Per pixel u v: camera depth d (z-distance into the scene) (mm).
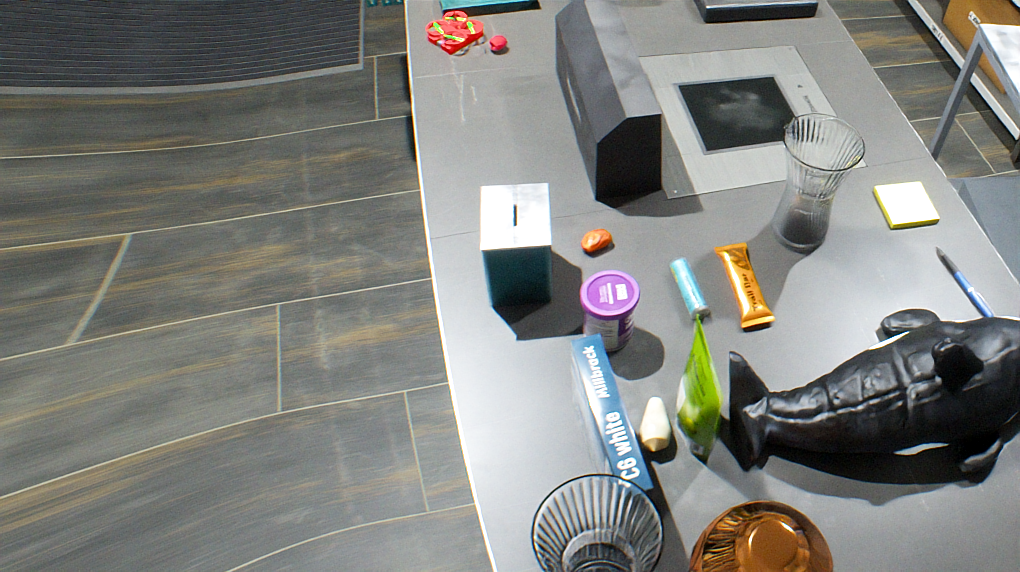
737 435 863
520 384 854
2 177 1814
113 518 1393
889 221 1166
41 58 2065
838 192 1187
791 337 987
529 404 841
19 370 1542
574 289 957
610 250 1011
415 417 1656
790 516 708
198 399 1526
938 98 2976
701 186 1127
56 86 2008
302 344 1674
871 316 1040
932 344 925
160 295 1660
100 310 1624
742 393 872
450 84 1143
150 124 1976
